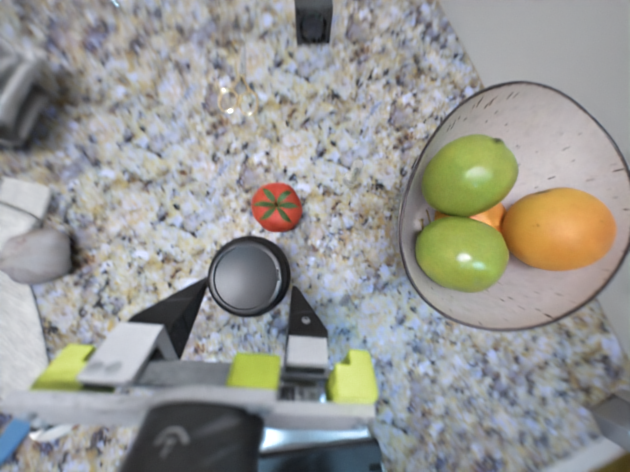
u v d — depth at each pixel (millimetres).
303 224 276
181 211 271
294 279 270
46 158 269
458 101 297
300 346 123
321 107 288
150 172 273
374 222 280
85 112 275
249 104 285
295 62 292
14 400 88
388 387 265
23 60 226
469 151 167
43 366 248
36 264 223
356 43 297
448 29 304
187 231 269
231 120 282
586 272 176
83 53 281
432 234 187
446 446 263
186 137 278
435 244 181
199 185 274
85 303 258
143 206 269
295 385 135
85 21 284
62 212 265
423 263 192
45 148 270
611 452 273
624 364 279
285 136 283
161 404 90
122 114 277
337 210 279
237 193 275
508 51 258
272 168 280
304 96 289
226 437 84
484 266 164
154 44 286
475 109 186
